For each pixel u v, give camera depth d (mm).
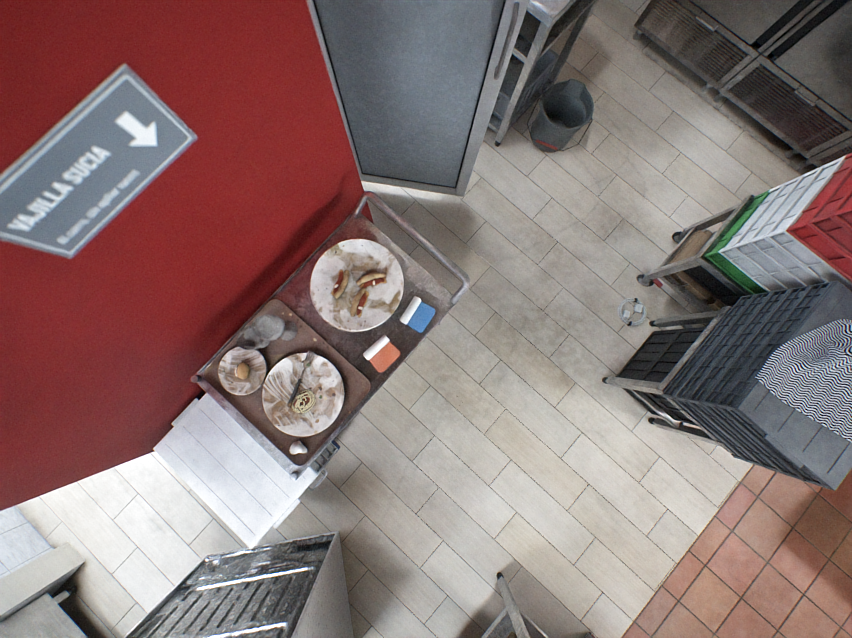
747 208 1569
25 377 706
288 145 828
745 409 1115
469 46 1054
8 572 1666
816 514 1892
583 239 2069
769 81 1872
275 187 900
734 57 1901
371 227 1166
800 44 1683
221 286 1028
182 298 924
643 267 2049
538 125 2003
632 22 2233
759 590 1848
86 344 773
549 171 2117
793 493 1904
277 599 1380
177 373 1194
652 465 1923
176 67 521
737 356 1275
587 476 1915
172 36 489
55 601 1737
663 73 2192
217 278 984
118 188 577
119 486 1909
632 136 2143
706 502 1899
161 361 1062
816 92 1772
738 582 1853
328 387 1094
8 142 433
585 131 1947
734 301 1716
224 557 1798
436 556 1868
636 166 2121
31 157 458
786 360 1131
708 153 2130
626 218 2083
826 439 1104
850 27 1537
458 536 1879
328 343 1102
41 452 918
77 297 669
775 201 1409
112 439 1166
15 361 662
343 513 1893
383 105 1374
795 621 1831
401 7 968
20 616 1585
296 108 765
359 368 1112
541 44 1413
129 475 1916
